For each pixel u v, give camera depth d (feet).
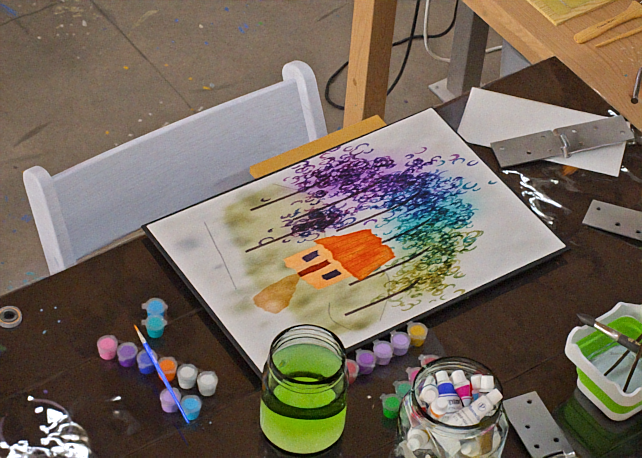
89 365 7.598
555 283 8.051
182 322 7.785
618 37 9.327
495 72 12.796
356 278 7.929
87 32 12.861
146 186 8.626
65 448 7.302
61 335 7.701
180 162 8.697
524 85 8.938
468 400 6.856
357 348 7.673
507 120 8.745
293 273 7.930
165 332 7.742
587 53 9.254
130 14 13.018
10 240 11.464
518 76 8.981
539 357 7.755
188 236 8.047
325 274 7.936
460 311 7.910
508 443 7.434
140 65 12.652
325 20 13.085
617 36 9.330
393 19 10.984
